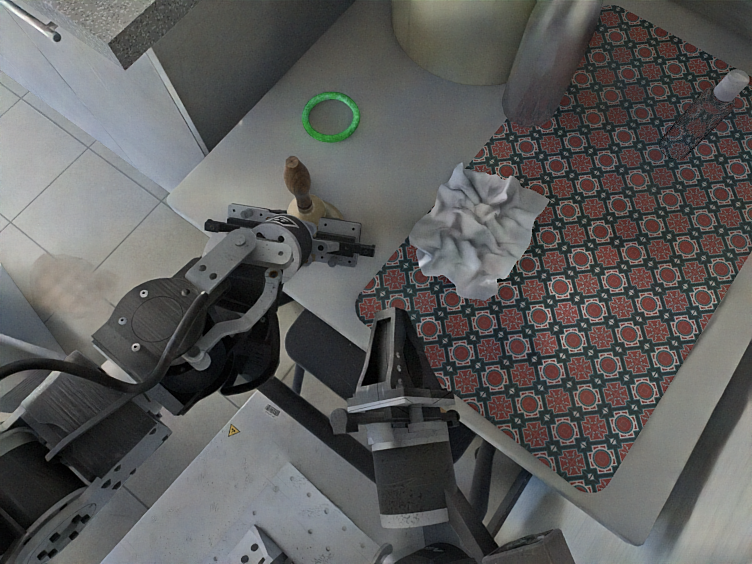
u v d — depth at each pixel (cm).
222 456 81.3
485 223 61.9
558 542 31.9
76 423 34.0
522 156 66.7
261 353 45.8
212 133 76.7
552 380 57.5
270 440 82.0
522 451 55.4
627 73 70.5
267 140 68.5
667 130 67.5
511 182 63.8
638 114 68.3
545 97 61.2
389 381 35.2
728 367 57.8
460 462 124.9
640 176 65.4
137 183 151.2
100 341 35.2
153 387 34.3
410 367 40.8
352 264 54.5
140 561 76.8
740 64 70.9
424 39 66.9
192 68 65.9
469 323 59.7
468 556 36.3
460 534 33.6
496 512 120.0
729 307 60.0
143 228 146.5
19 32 94.0
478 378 57.7
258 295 40.6
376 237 63.7
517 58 59.9
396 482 34.9
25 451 34.1
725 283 60.7
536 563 30.1
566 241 62.8
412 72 71.5
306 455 81.1
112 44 54.5
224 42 67.9
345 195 65.6
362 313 60.4
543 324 59.5
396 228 64.0
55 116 159.3
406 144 67.9
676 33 72.8
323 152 67.7
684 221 63.3
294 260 47.1
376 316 40.4
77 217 148.1
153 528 78.2
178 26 60.2
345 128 68.8
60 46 83.6
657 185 64.9
